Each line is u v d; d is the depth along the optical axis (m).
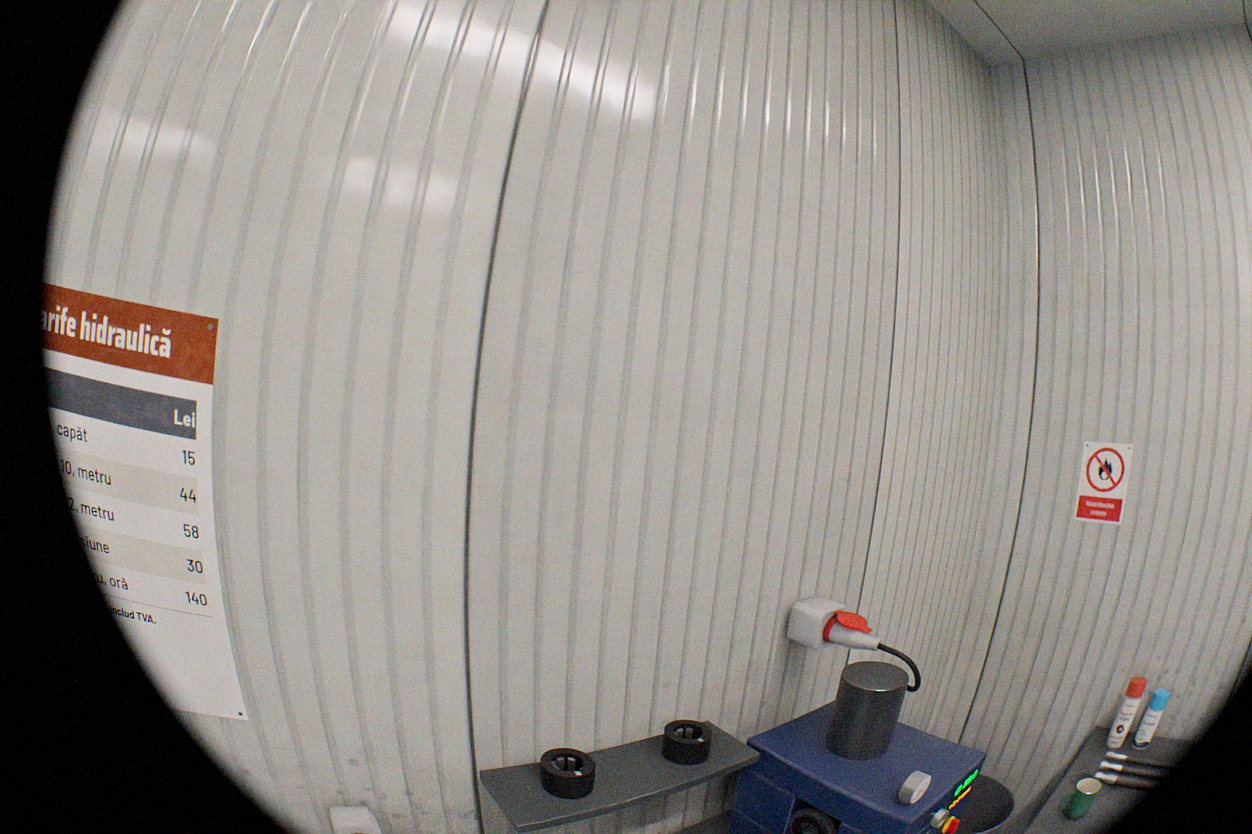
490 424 0.814
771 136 1.176
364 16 0.677
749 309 1.128
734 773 1.102
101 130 0.421
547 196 0.875
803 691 1.242
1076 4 1.432
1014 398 1.789
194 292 0.543
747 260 1.127
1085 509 1.500
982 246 1.793
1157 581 1.231
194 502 0.521
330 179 0.667
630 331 0.966
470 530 0.785
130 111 0.452
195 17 0.500
